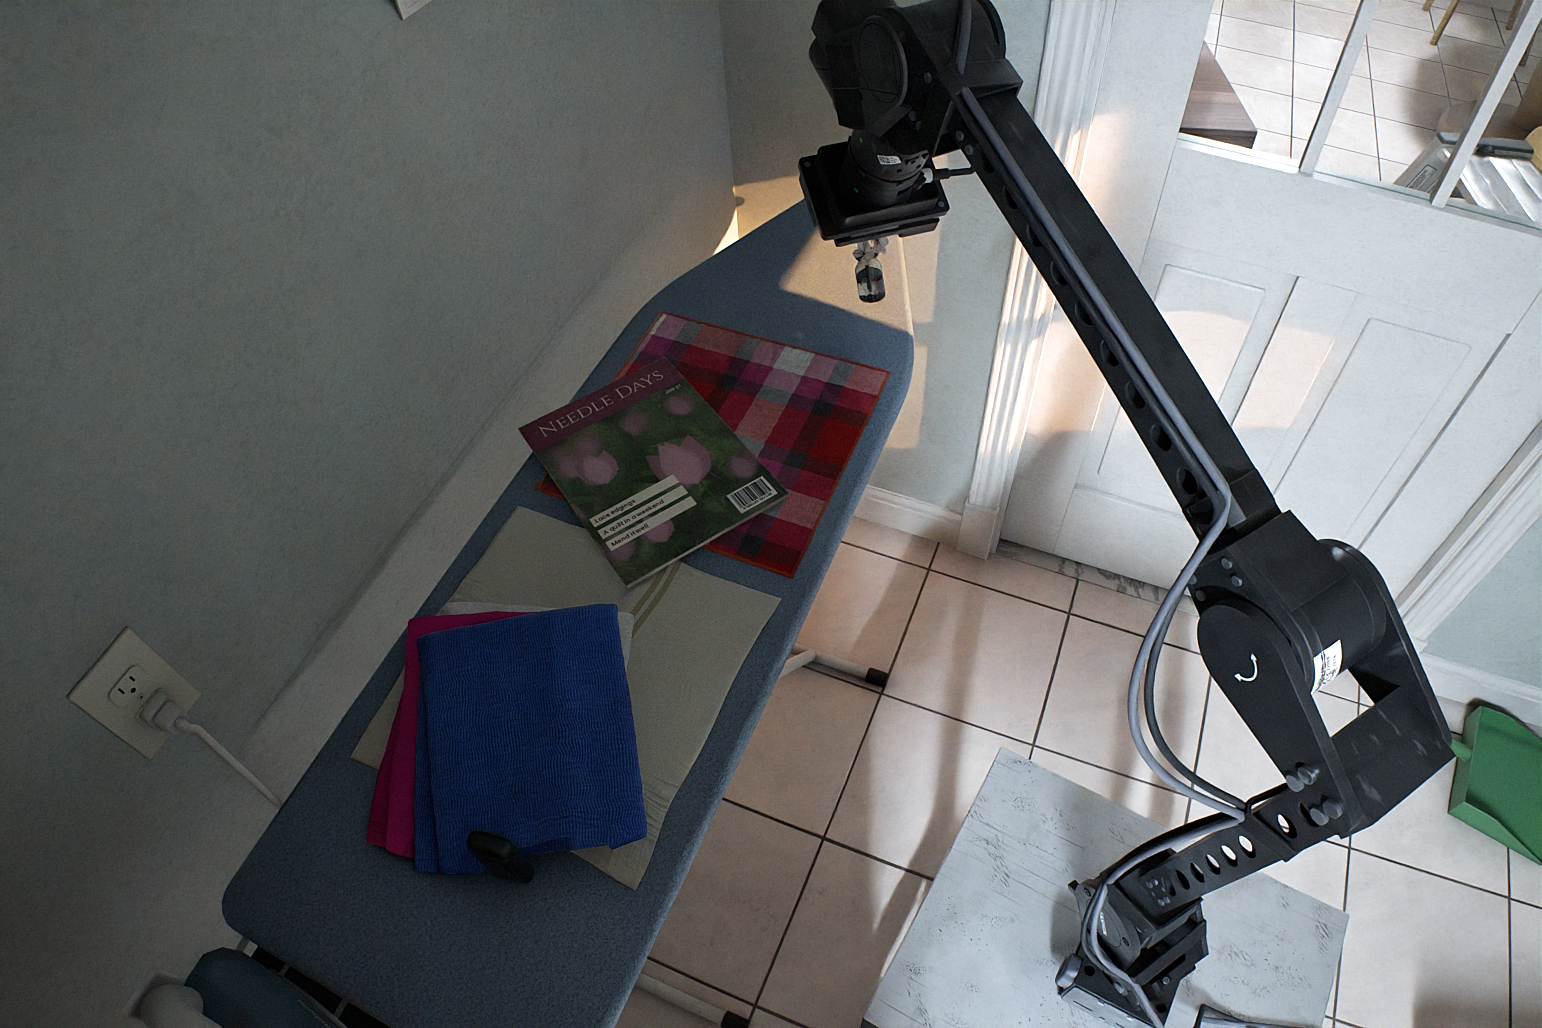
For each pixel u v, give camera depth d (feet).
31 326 1.816
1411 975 4.703
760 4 4.267
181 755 2.522
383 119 2.620
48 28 1.666
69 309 1.889
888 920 5.107
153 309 2.092
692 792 2.707
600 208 3.920
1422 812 5.284
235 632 2.620
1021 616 6.327
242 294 2.333
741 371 3.793
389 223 2.778
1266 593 1.444
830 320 3.972
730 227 5.278
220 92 2.088
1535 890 4.925
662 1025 4.786
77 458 2.002
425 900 2.514
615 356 3.882
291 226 2.423
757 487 3.381
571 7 3.295
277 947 2.427
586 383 3.790
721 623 3.060
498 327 3.483
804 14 4.221
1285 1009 2.649
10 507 1.872
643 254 4.403
